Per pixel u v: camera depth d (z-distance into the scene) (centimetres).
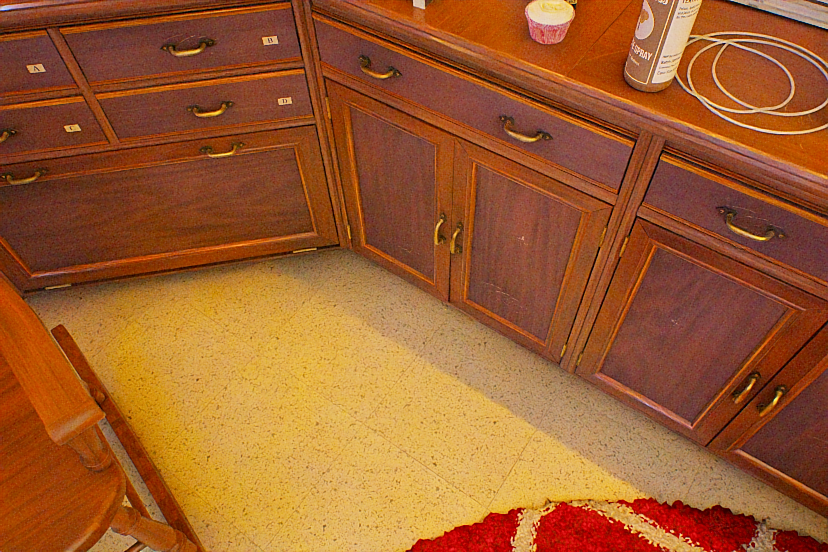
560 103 90.5
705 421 122.3
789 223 81.3
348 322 159.5
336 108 123.4
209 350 155.6
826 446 107.8
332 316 160.7
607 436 140.1
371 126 122.0
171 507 127.2
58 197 134.1
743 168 75.9
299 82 120.5
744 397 105.8
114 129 121.9
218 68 114.9
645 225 96.4
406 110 111.4
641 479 134.2
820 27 87.9
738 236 87.5
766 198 80.5
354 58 109.8
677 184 87.5
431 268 146.4
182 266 158.0
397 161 124.9
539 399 145.8
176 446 141.0
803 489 119.0
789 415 108.0
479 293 141.3
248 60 114.9
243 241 155.4
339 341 156.2
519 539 126.8
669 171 86.8
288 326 159.2
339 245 163.0
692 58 84.4
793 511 129.6
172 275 169.7
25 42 105.0
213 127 125.4
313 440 141.1
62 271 151.9
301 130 129.9
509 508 131.3
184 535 116.6
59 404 73.9
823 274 83.6
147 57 111.0
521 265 124.3
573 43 87.0
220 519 131.3
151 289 167.1
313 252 162.7
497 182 111.3
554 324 130.0
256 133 128.5
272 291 165.8
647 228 96.6
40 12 98.2
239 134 128.3
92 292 166.9
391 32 100.9
